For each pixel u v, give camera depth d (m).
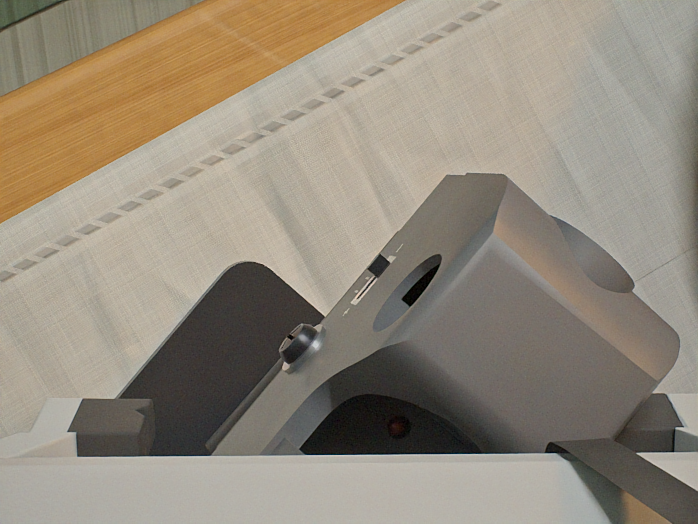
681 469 0.181
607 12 0.318
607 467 0.175
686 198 0.323
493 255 0.209
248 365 0.304
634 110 0.320
